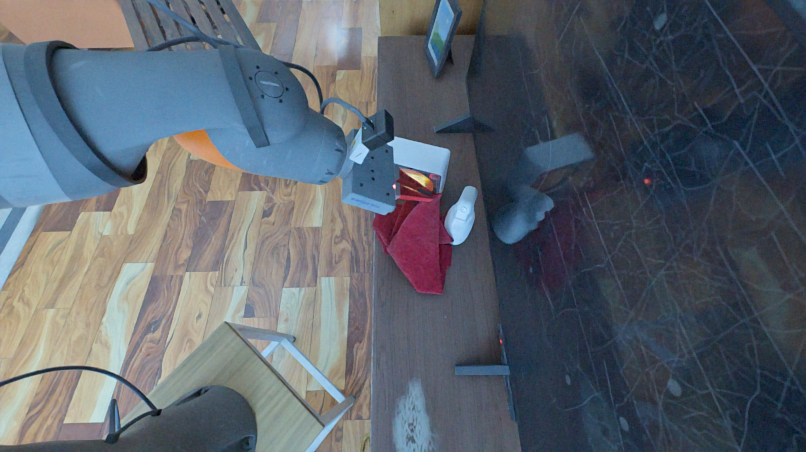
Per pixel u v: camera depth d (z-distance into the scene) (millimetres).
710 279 197
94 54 254
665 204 229
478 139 766
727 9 183
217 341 735
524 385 508
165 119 267
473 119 813
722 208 188
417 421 604
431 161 673
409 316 689
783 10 157
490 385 632
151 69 260
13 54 229
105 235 1391
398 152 685
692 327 210
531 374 479
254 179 1522
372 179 468
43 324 1229
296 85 344
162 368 1165
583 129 328
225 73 284
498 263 630
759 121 168
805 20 149
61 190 260
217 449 562
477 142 777
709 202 196
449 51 1008
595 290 314
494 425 603
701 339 204
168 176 1526
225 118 290
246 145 333
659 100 232
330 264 1341
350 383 1148
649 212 244
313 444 959
